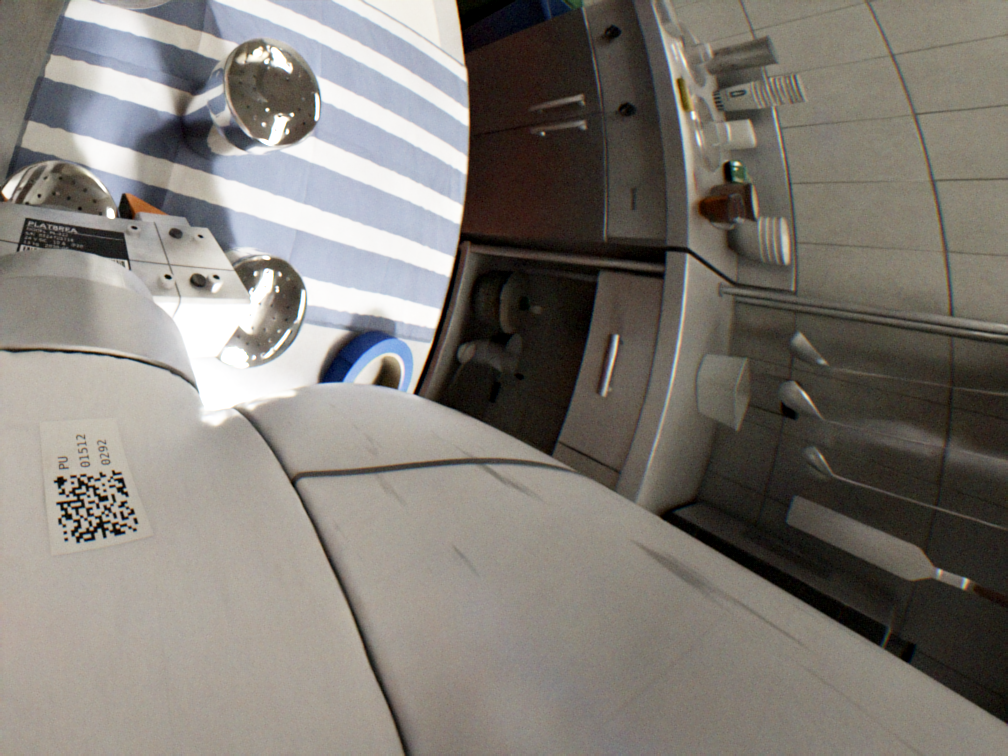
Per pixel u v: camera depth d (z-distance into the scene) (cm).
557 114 46.8
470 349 69.1
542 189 50.2
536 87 54.6
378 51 25.3
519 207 57.8
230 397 23.3
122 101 26.7
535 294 63.6
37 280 6.9
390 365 20.9
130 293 7.0
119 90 26.8
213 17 26.9
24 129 27.0
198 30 26.8
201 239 12.6
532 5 59.2
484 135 77.3
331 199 24.4
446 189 23.1
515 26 68.3
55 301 6.3
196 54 26.6
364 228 23.7
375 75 25.1
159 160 25.9
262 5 26.7
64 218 13.3
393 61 25.1
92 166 26.3
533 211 52.3
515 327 55.9
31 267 8.0
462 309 74.8
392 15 25.6
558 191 44.6
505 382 62.9
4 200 17.0
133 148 26.2
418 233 23.0
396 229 23.3
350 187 24.3
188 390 5.3
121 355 5.4
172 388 5.1
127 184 25.9
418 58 24.8
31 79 27.5
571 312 47.1
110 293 6.8
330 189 24.5
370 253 23.4
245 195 25.1
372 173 24.2
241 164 25.4
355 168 24.5
